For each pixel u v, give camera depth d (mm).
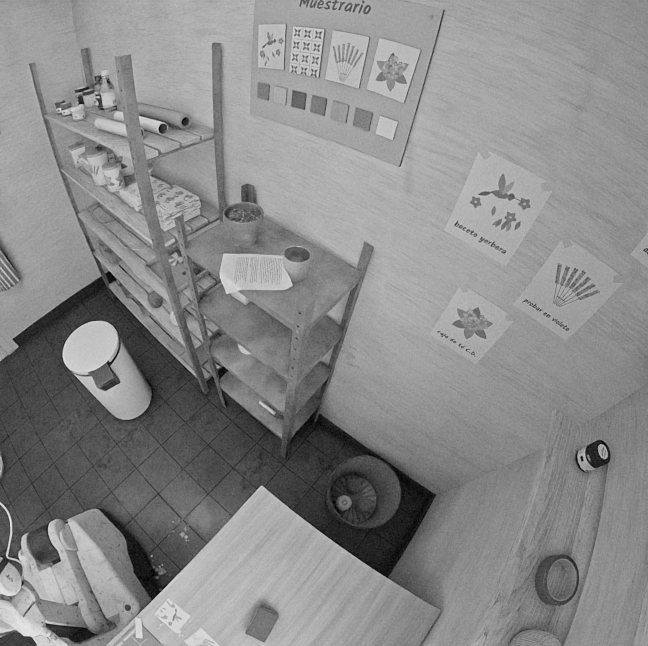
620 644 207
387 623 669
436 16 414
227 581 707
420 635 645
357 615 682
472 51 430
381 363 1171
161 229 1068
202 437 1702
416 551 1227
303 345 827
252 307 1162
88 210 1661
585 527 441
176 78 900
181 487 1504
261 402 1409
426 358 1007
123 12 804
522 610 350
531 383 788
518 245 612
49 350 1859
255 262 904
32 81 1043
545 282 614
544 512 465
